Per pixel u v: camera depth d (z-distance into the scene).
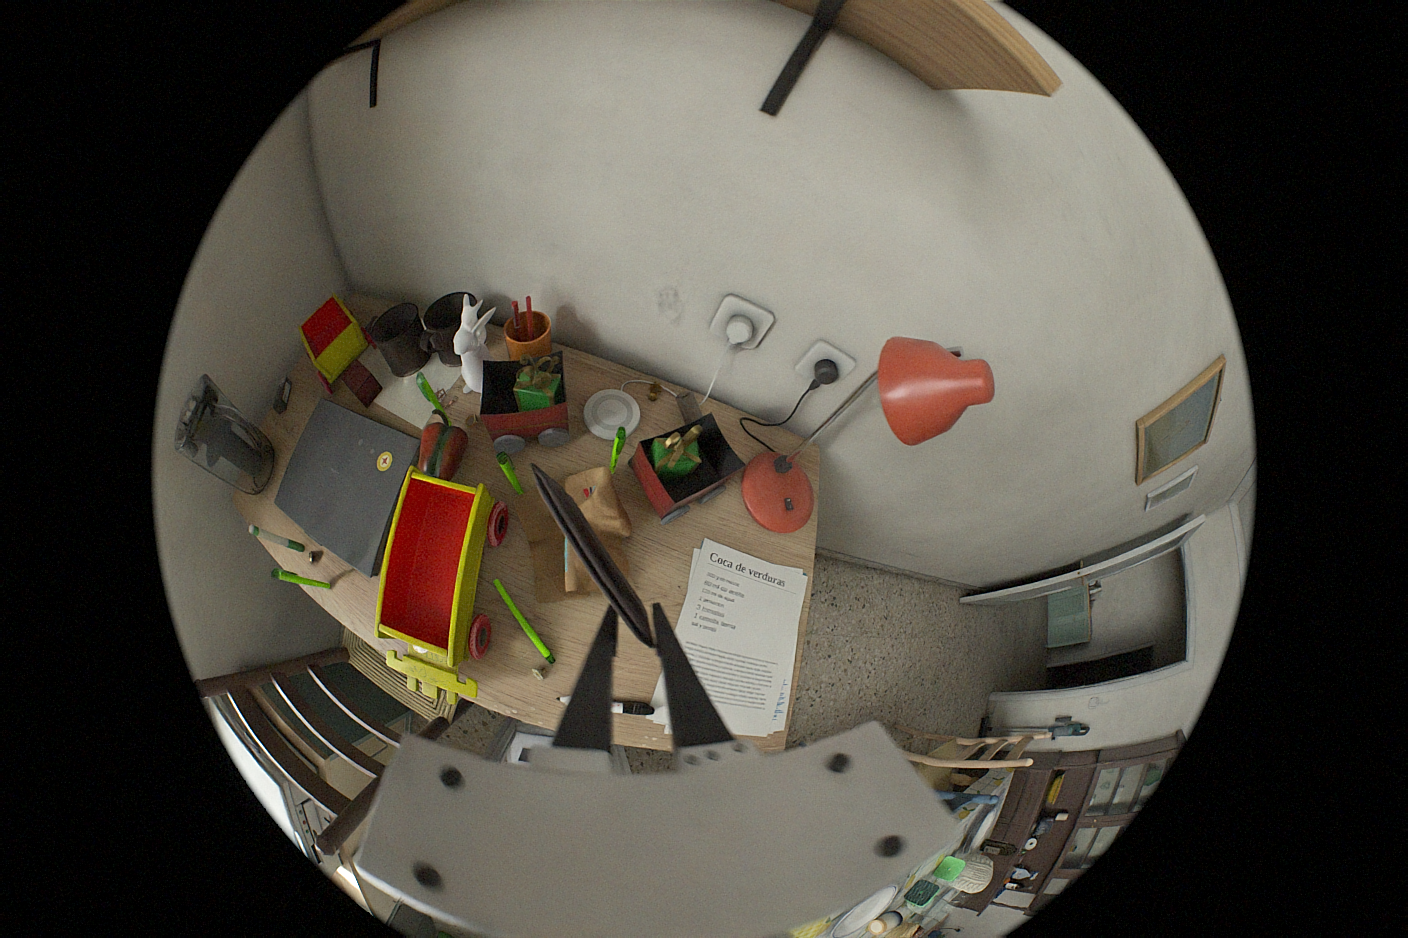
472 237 0.334
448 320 0.423
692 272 0.389
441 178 0.221
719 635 0.441
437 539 0.309
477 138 0.181
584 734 0.074
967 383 0.225
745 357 0.517
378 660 0.377
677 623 0.428
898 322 0.375
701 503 0.494
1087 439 0.368
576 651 0.366
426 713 0.387
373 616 0.254
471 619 0.293
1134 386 0.190
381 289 0.403
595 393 0.514
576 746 0.068
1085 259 0.130
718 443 0.474
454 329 0.373
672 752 0.889
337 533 0.248
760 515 0.529
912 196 0.213
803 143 0.202
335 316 0.303
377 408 0.356
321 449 0.264
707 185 0.271
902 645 1.426
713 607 0.455
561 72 0.125
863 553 1.369
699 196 0.286
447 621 0.277
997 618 1.914
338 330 0.305
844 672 1.251
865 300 0.363
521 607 0.362
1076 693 0.751
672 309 0.454
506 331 0.407
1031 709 1.081
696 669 0.409
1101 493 0.477
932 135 0.136
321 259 0.223
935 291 0.309
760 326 0.440
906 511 0.897
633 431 0.518
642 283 0.417
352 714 0.204
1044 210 0.127
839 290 0.363
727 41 0.102
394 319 0.349
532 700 0.314
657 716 0.361
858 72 0.104
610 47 0.105
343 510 0.264
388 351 0.328
